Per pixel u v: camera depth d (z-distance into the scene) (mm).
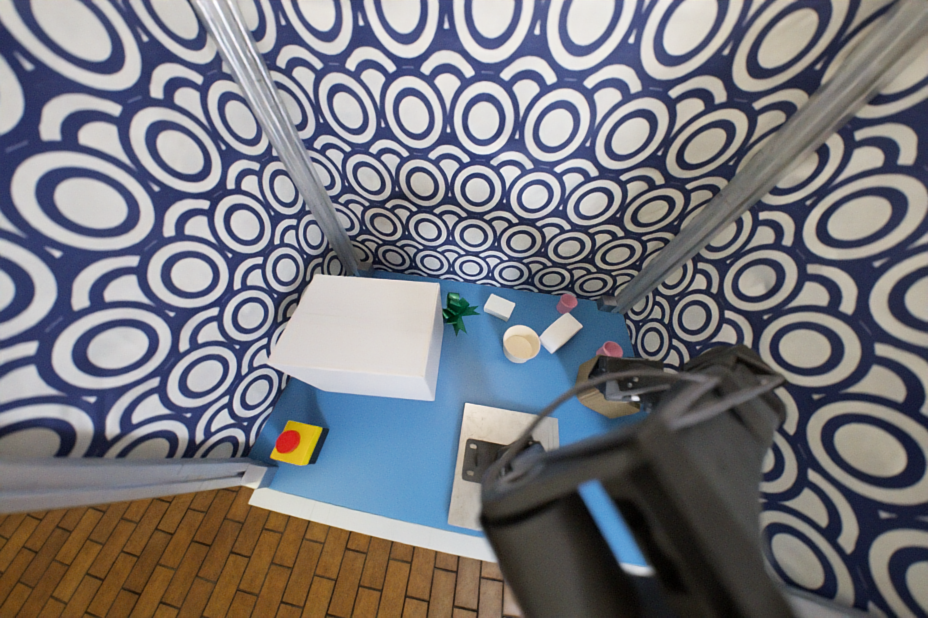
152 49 249
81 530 931
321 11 293
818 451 257
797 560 254
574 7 260
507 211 504
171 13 258
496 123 372
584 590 102
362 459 466
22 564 849
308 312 423
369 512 420
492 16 276
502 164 424
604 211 467
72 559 876
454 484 436
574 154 391
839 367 251
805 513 257
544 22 274
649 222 469
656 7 248
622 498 115
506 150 403
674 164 376
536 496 118
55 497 202
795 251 308
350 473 452
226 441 414
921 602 167
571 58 296
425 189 491
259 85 345
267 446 473
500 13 273
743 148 340
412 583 904
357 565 928
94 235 233
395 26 296
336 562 931
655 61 284
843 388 245
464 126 383
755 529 97
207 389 372
